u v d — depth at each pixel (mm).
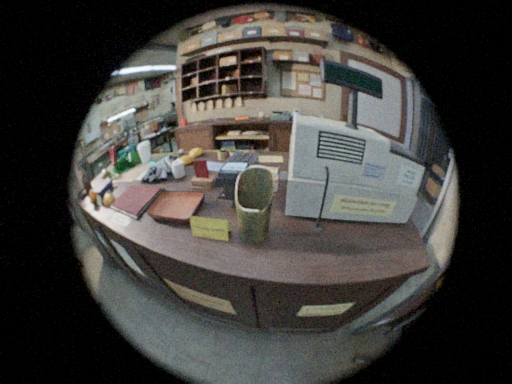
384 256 293
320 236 366
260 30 1063
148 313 786
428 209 1780
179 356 542
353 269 283
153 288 820
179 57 1465
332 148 309
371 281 253
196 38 1243
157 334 648
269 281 282
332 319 542
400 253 287
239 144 2214
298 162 344
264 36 1112
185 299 670
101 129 2086
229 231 383
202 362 553
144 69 2057
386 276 248
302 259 318
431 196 1862
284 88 1746
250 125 2130
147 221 398
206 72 1643
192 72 1519
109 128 2411
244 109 2009
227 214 432
